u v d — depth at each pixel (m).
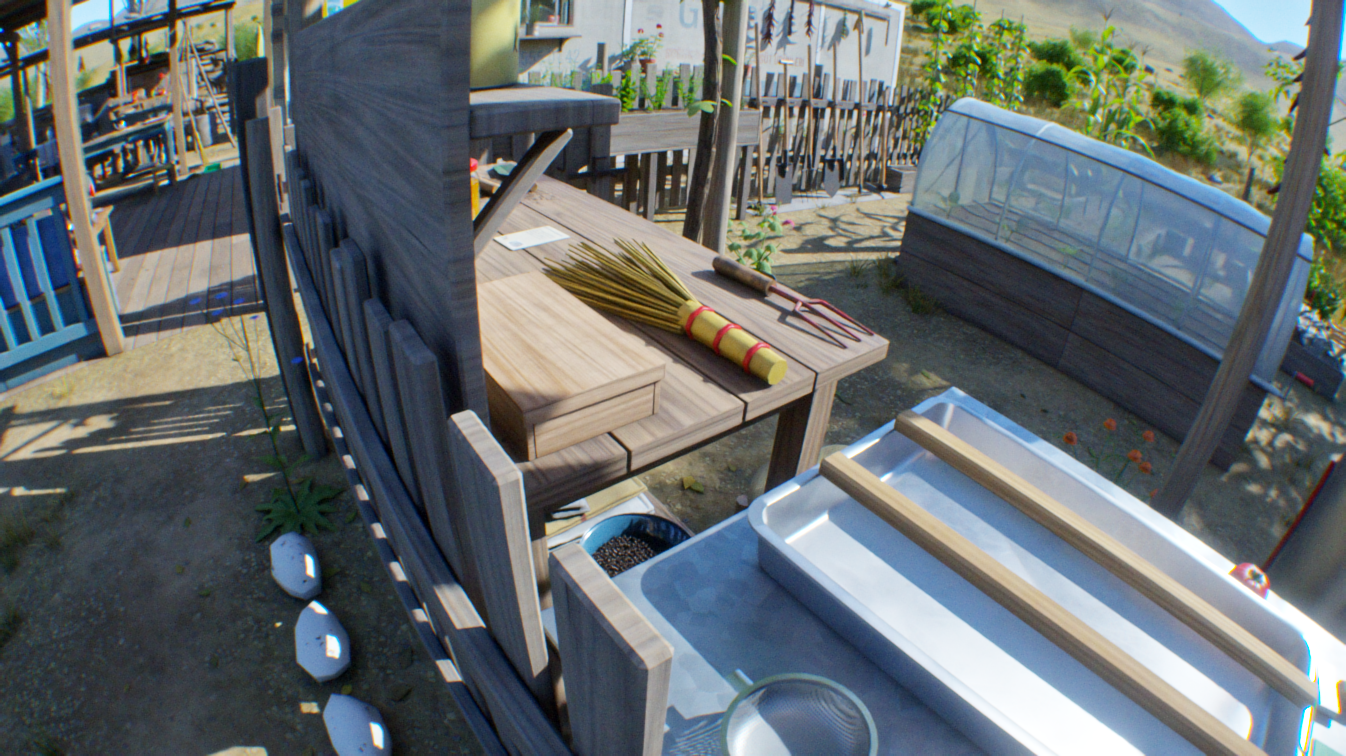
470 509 0.380
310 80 0.878
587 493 0.688
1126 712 0.352
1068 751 0.333
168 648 1.037
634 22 4.612
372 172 0.544
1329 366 2.569
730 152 2.142
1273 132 16.002
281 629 1.184
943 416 0.646
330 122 0.733
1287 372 2.890
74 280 1.838
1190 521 1.665
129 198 4.712
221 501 1.495
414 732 1.042
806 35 5.655
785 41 5.664
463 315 0.421
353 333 0.652
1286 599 0.669
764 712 0.386
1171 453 2.026
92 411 1.733
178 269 2.970
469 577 0.515
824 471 0.518
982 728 0.339
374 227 0.587
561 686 0.816
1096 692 0.374
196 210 4.068
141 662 0.975
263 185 1.290
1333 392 2.565
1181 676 0.370
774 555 0.475
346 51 0.566
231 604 1.205
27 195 1.504
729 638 0.442
